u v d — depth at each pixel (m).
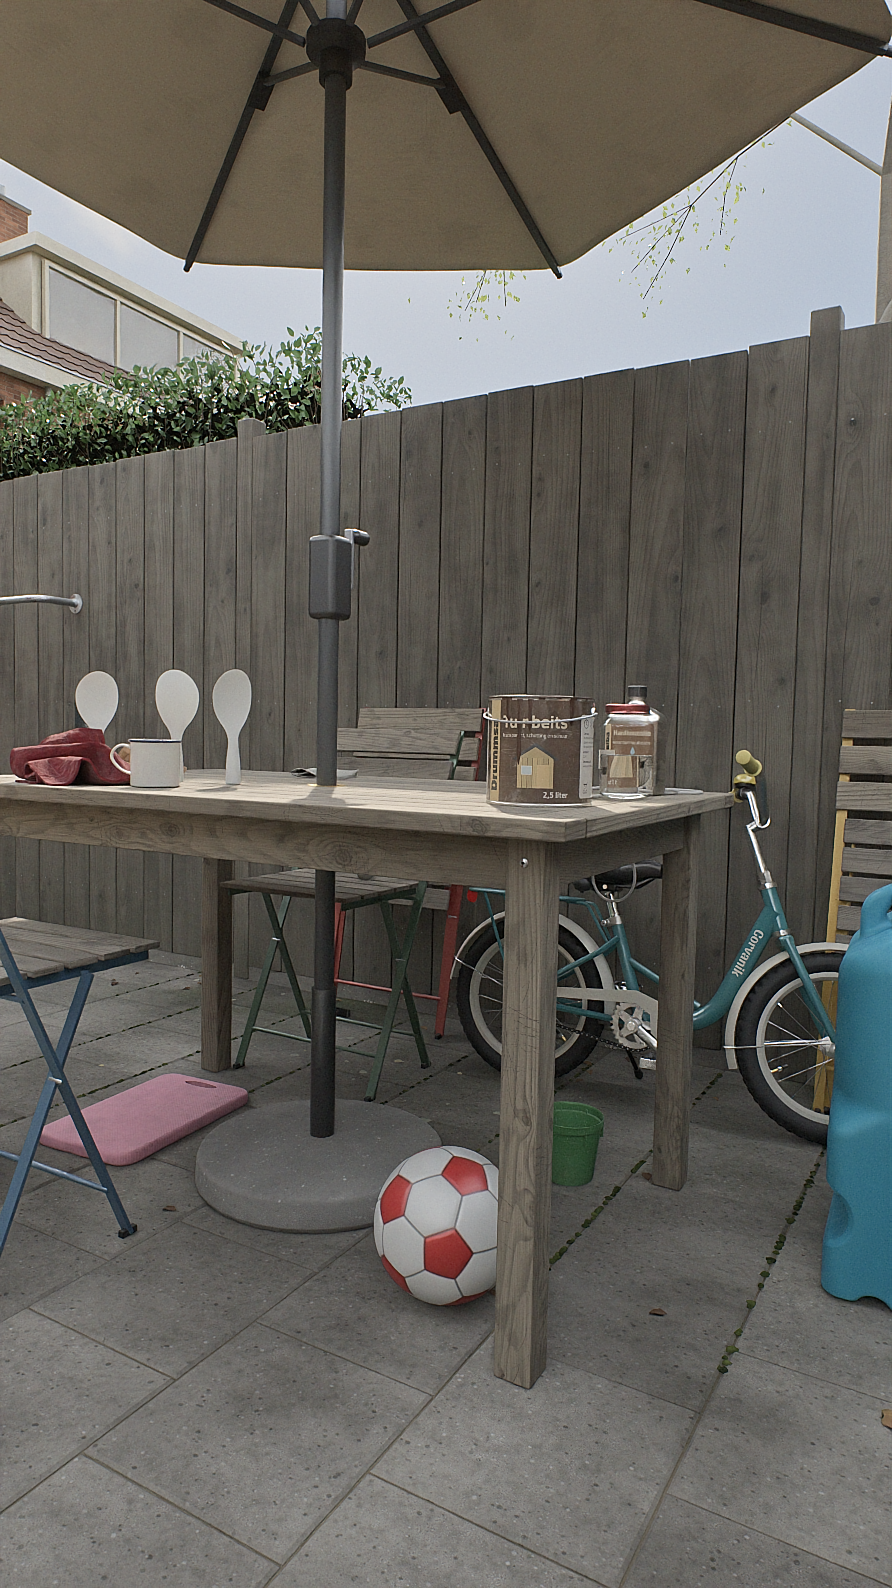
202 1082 2.248
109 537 3.542
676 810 1.516
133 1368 1.282
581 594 2.634
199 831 1.522
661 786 1.697
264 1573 0.973
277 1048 2.589
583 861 1.364
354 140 2.208
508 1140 1.251
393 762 2.534
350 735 2.639
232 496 3.240
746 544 2.410
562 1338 1.365
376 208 2.383
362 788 1.745
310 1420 1.192
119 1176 1.830
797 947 2.104
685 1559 1.000
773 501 2.373
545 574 2.684
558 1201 1.766
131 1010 2.911
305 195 2.353
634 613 2.562
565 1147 1.812
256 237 2.485
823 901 2.355
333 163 1.725
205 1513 1.047
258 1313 1.411
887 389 2.237
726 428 2.422
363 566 2.987
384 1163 1.752
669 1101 1.814
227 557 3.262
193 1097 2.155
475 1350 1.342
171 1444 1.147
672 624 2.512
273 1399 1.228
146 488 3.438
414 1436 1.168
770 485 2.375
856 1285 1.451
